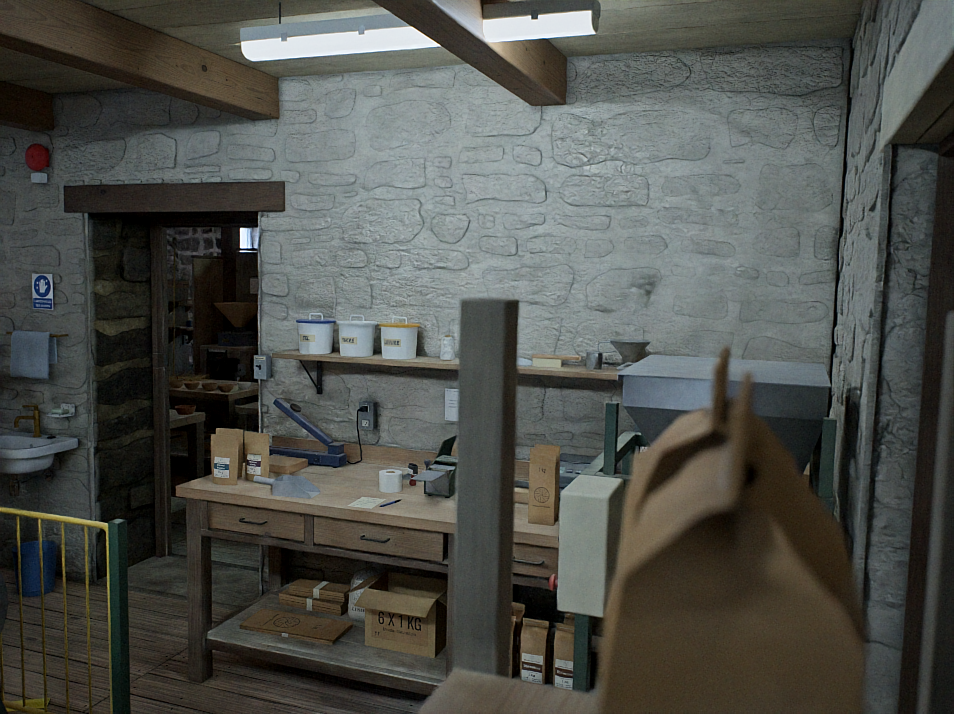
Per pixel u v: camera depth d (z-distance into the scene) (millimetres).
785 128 3367
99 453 4839
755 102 3402
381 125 3978
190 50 3545
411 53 3646
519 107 3741
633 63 3549
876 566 1812
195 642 3713
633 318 3650
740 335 3500
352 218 4073
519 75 3146
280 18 2981
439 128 3877
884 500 1791
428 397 4016
